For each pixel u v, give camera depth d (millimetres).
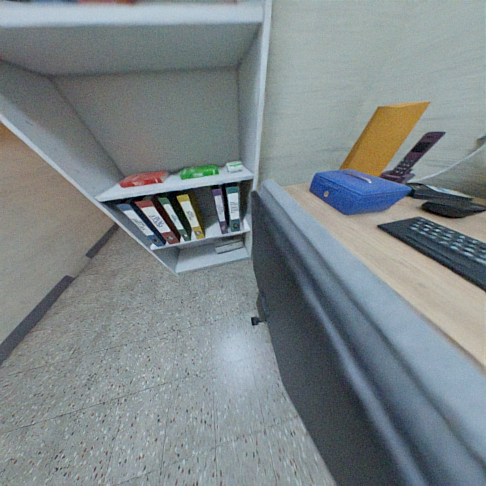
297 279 106
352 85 597
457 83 419
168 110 512
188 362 675
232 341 727
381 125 407
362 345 73
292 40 465
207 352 700
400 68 526
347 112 676
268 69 505
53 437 534
